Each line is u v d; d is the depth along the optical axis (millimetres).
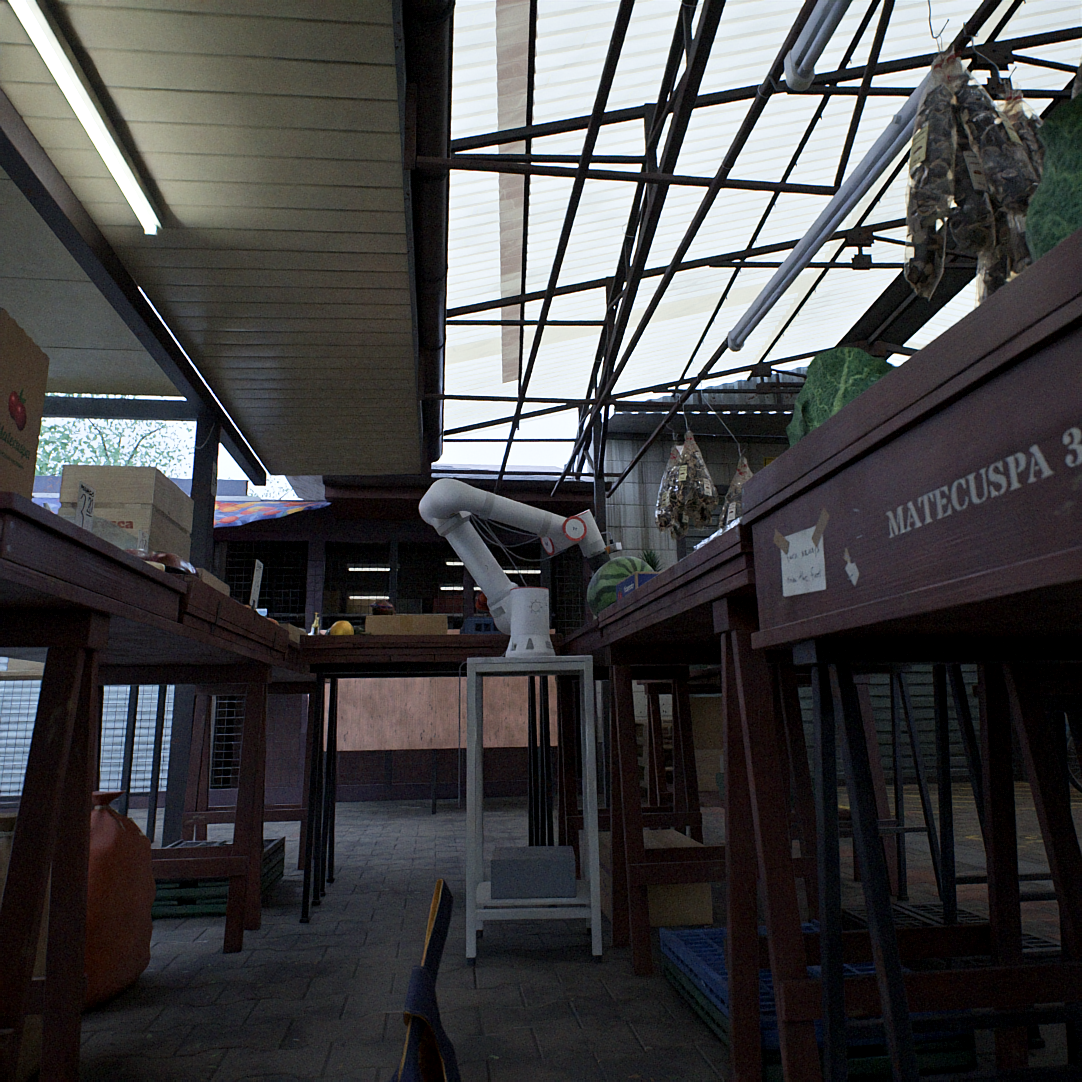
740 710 1283
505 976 1958
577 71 2900
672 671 3235
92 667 1239
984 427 680
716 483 7050
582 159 2061
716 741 3863
